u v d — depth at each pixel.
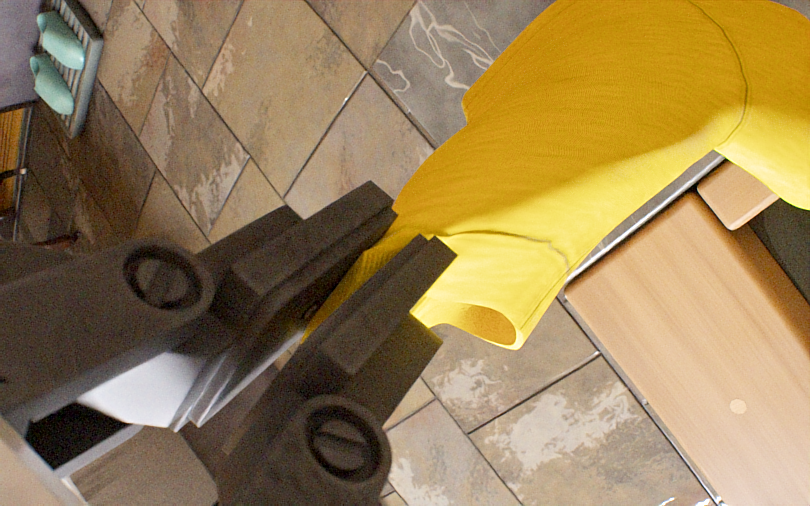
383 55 0.575
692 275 0.469
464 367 1.375
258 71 1.447
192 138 1.694
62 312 0.059
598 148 0.143
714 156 0.428
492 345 1.306
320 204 1.472
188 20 1.538
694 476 1.112
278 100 1.440
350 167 1.375
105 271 0.065
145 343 0.062
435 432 1.510
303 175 1.473
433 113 0.565
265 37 1.395
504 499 1.446
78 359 0.056
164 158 1.816
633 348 0.523
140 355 0.064
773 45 0.243
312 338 0.075
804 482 0.460
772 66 0.229
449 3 0.515
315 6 1.277
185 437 1.572
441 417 1.478
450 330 1.363
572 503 1.322
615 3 0.250
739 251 0.443
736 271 0.446
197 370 0.073
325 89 1.339
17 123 2.461
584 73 0.179
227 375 0.082
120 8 1.708
